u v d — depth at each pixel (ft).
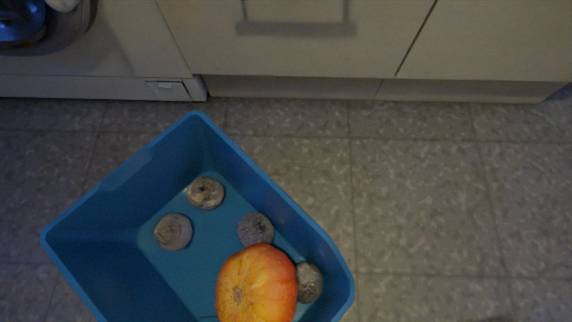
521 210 2.240
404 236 2.172
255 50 1.846
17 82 2.331
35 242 2.161
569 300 2.017
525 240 2.160
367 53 1.845
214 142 1.877
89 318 1.982
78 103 2.584
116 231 1.981
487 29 1.639
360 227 2.196
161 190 2.061
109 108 2.565
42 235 1.497
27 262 2.111
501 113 2.541
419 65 1.938
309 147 2.429
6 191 2.299
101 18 1.693
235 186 2.230
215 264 2.095
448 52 1.817
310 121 2.516
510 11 1.523
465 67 1.944
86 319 1.980
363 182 2.321
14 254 2.131
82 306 2.008
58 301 2.020
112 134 2.475
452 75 2.026
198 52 1.878
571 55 1.812
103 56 2.002
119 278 1.694
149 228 2.186
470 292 2.036
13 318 1.983
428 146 2.431
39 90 2.430
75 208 1.546
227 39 1.764
